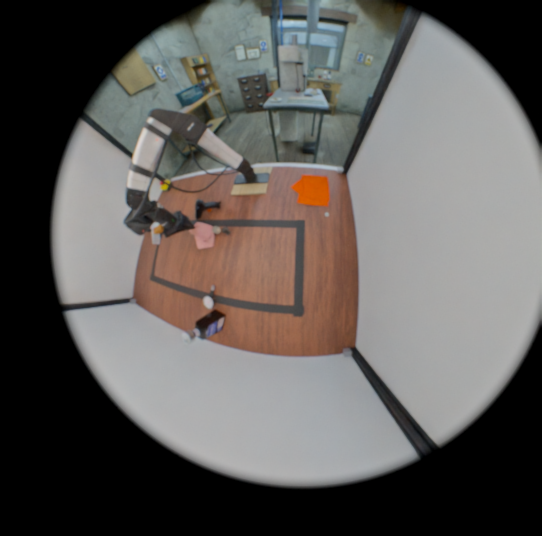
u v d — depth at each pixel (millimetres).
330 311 391
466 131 58
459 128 66
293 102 746
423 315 139
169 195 512
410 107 135
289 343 345
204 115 1682
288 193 531
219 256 429
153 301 320
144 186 145
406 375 114
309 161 1605
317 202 518
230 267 419
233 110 2314
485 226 61
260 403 128
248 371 224
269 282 414
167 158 1225
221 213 487
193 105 989
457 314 80
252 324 359
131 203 127
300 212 504
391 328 210
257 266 429
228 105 2121
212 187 532
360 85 1681
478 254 69
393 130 210
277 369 254
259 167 565
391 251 268
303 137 1827
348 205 528
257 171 556
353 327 371
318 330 366
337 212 513
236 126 1999
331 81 1460
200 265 410
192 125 160
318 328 369
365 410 102
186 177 558
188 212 481
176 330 288
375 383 158
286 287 412
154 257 390
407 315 176
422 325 133
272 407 122
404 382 109
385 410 88
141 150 104
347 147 1805
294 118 1244
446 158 104
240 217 485
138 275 343
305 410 120
